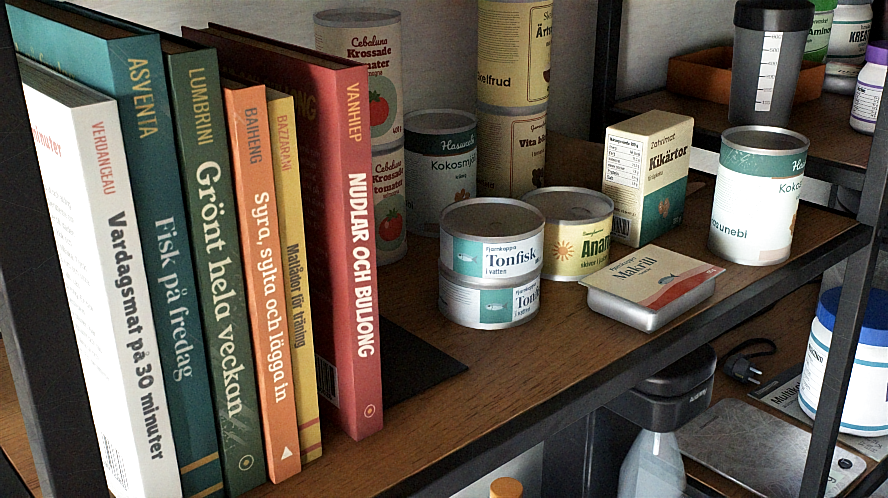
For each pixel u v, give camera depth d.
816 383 1.259
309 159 0.500
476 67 0.972
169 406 0.461
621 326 0.689
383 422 0.575
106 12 0.686
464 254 0.666
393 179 0.769
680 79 1.138
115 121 0.387
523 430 0.567
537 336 0.675
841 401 0.963
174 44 0.435
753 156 0.750
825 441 0.982
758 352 1.434
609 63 1.067
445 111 0.871
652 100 1.123
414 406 0.591
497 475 1.251
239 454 0.500
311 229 0.522
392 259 0.798
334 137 0.474
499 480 1.165
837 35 1.258
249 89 0.424
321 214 0.508
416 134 0.814
